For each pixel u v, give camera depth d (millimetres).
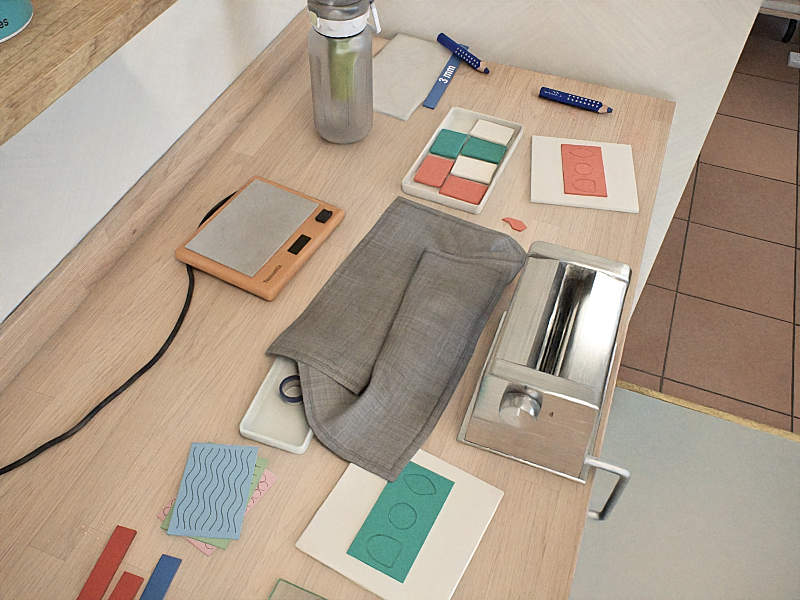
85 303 888
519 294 740
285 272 901
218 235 935
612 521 1667
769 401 1894
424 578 670
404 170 1068
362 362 819
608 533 1648
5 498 720
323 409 777
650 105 1192
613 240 981
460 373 830
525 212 1014
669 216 1418
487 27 1273
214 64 1045
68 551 687
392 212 1001
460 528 703
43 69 504
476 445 764
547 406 671
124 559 683
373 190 1037
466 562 681
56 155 798
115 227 908
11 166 742
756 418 1859
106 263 912
